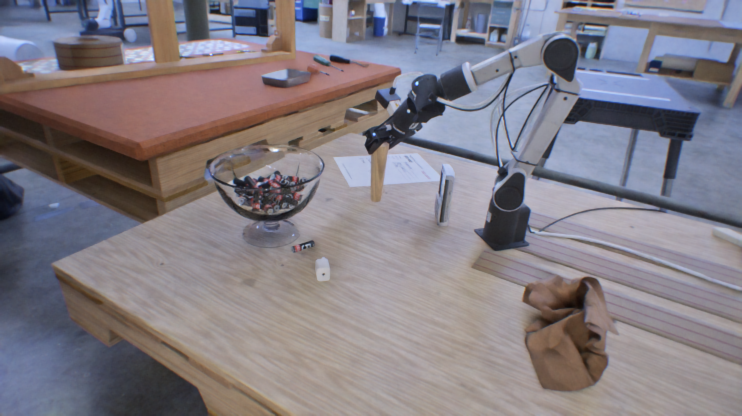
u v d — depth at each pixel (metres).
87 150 1.357
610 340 0.758
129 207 1.314
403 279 0.875
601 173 3.438
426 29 10.396
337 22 8.536
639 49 8.441
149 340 0.759
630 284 0.900
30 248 2.161
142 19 9.963
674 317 0.818
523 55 0.824
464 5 9.745
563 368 0.680
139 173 1.236
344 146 1.505
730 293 0.896
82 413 1.407
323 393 0.631
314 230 1.018
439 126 4.257
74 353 1.614
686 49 8.082
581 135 4.263
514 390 0.655
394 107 1.012
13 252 2.125
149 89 1.429
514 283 0.884
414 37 9.912
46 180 2.802
